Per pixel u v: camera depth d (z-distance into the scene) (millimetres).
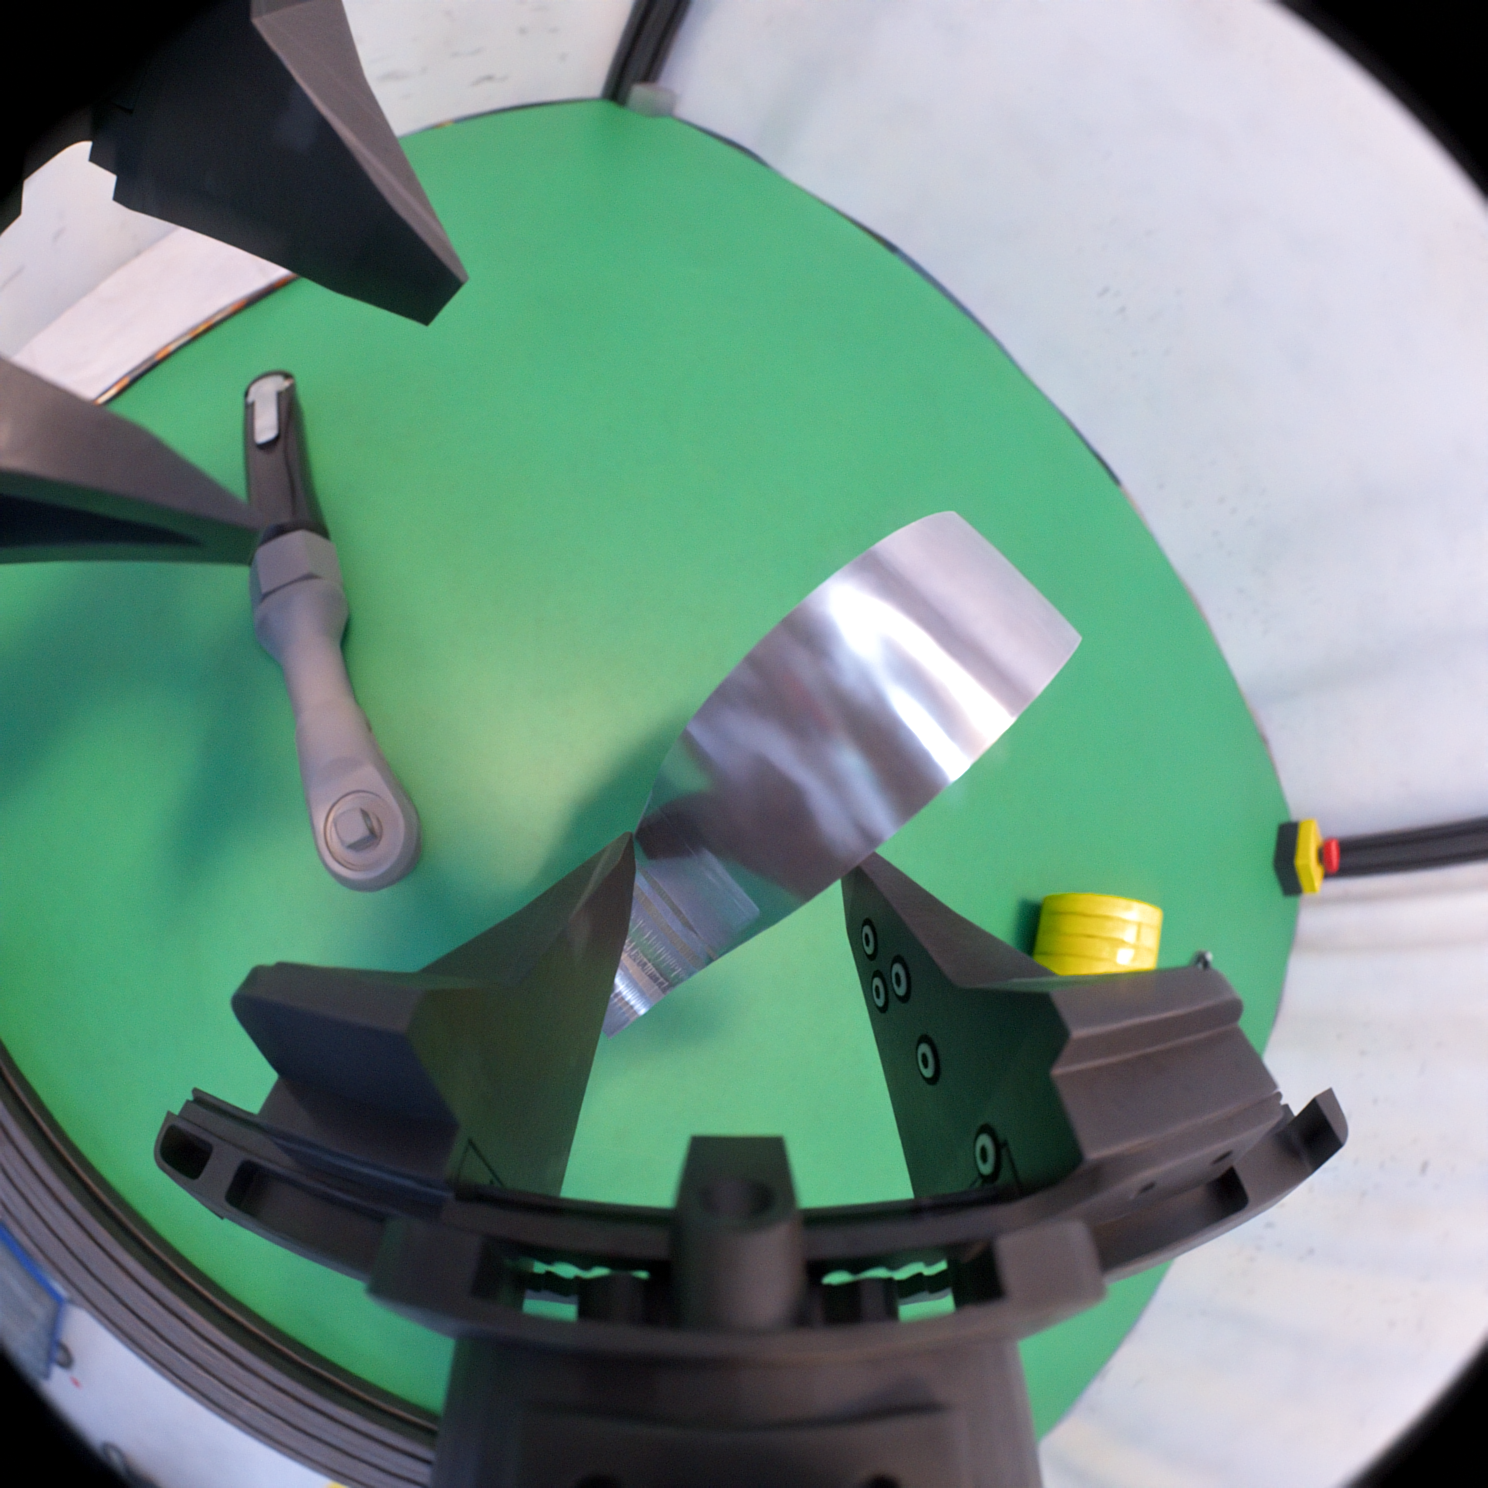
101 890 135
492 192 251
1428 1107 212
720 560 266
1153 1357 276
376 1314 144
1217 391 318
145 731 154
